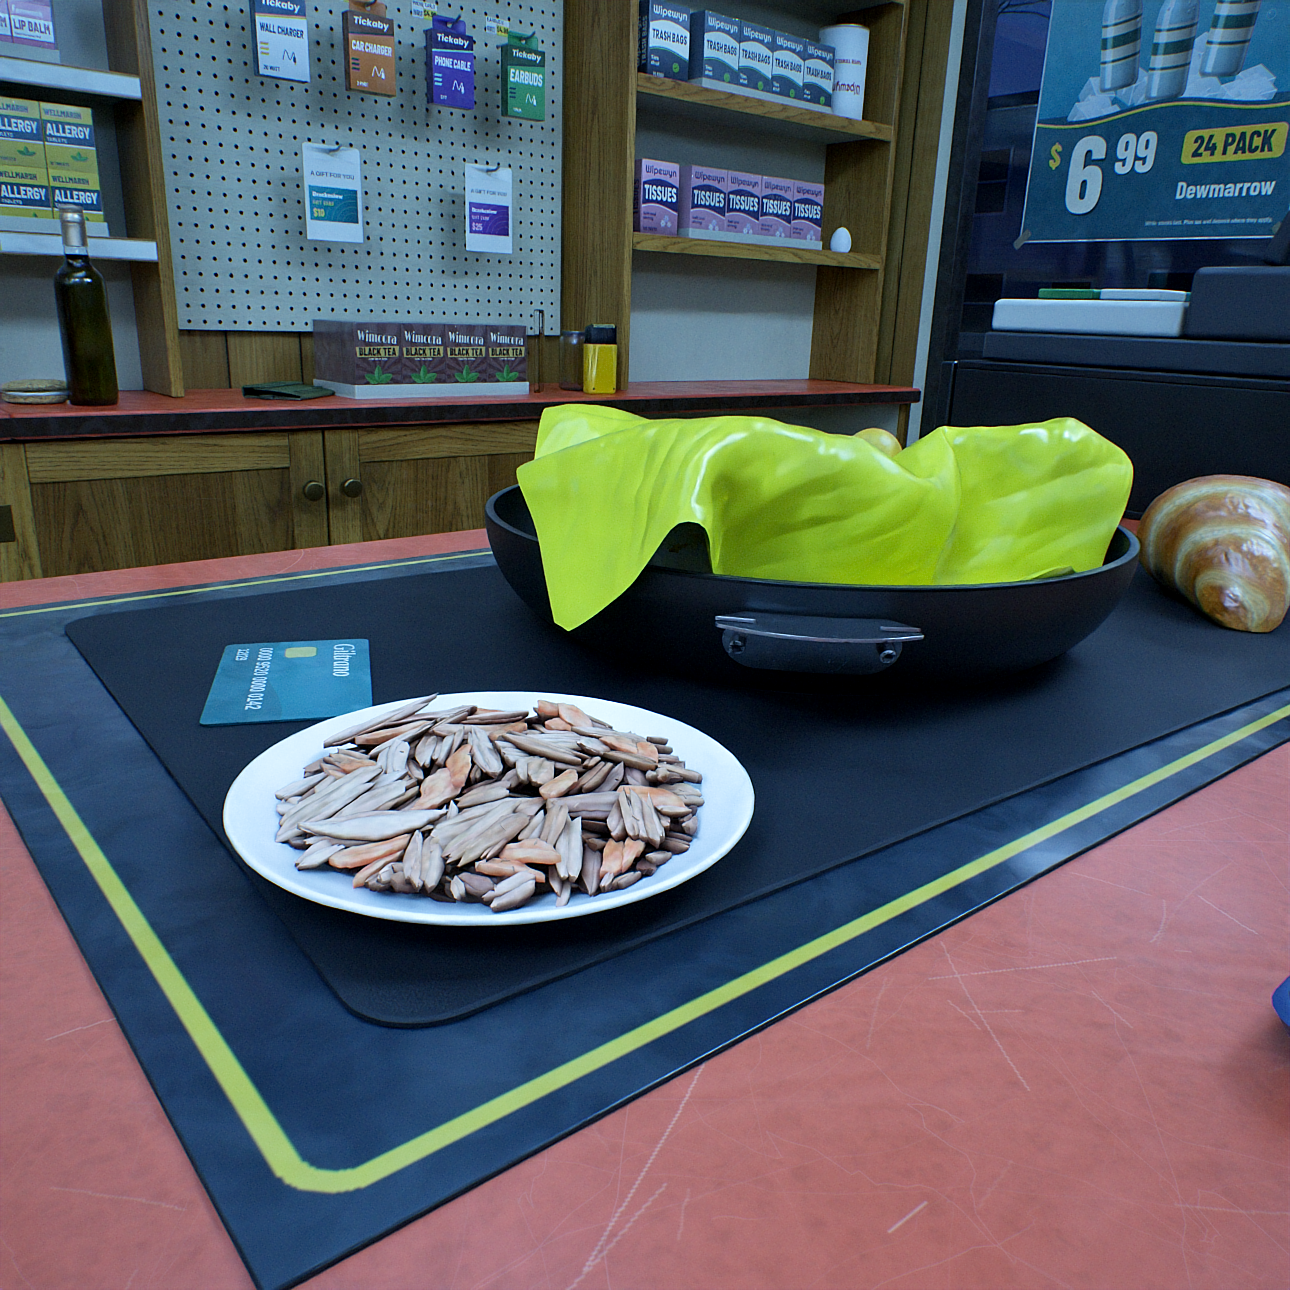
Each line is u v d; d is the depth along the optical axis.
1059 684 0.407
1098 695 0.397
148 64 1.520
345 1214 0.161
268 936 0.231
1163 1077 0.199
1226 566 0.494
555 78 2.090
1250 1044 0.209
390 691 0.375
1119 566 0.385
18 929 0.233
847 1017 0.213
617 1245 0.159
